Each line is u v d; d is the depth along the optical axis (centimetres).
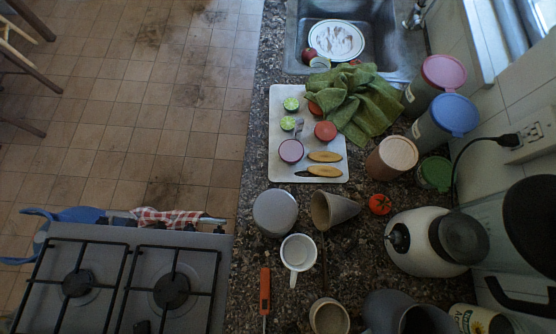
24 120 178.5
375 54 109.6
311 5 112.3
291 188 71.1
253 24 215.5
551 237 31.5
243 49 205.6
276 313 60.2
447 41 81.1
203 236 70.8
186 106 185.5
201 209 159.2
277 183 71.6
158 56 201.2
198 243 70.2
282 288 62.1
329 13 115.1
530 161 51.5
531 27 63.1
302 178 71.1
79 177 164.8
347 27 113.8
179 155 171.7
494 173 59.8
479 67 63.9
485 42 66.4
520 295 51.4
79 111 182.0
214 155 172.4
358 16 115.4
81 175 165.3
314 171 71.0
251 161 73.7
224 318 59.6
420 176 69.4
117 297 65.1
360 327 59.6
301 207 69.3
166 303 61.3
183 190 163.2
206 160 170.9
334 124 76.1
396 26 93.8
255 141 76.0
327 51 110.3
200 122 181.0
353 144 76.4
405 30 93.0
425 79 65.9
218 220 86.0
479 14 69.9
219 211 159.0
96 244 69.5
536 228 31.9
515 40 63.8
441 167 68.0
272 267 63.8
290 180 70.8
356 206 65.0
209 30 212.0
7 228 152.6
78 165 167.7
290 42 89.8
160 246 66.9
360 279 63.2
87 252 68.7
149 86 190.9
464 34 73.6
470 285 63.3
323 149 74.4
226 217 157.8
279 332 58.9
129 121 180.1
